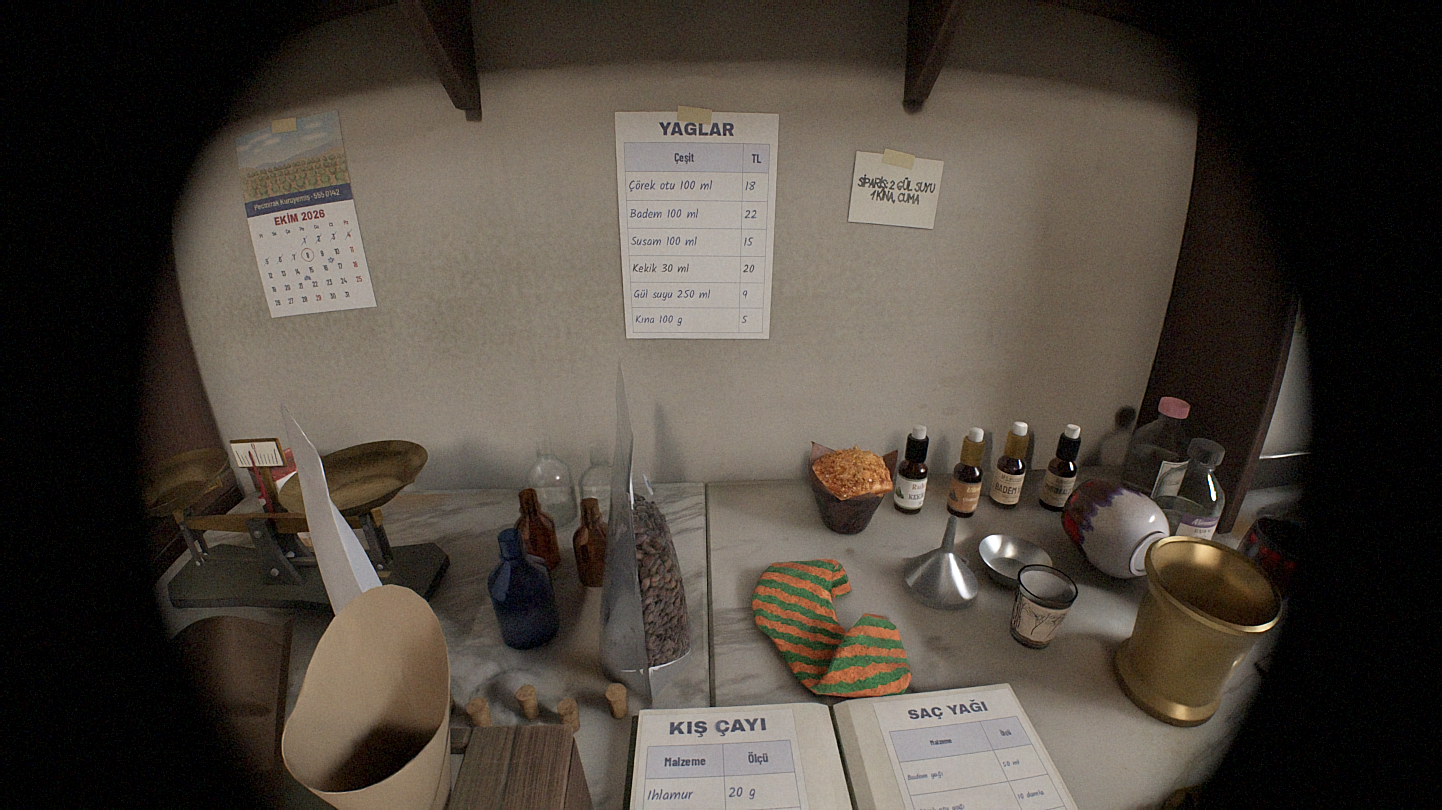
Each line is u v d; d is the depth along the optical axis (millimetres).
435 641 243
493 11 462
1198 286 558
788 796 306
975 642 430
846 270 583
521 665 416
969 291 598
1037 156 538
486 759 256
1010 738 331
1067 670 395
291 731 206
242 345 580
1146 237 576
